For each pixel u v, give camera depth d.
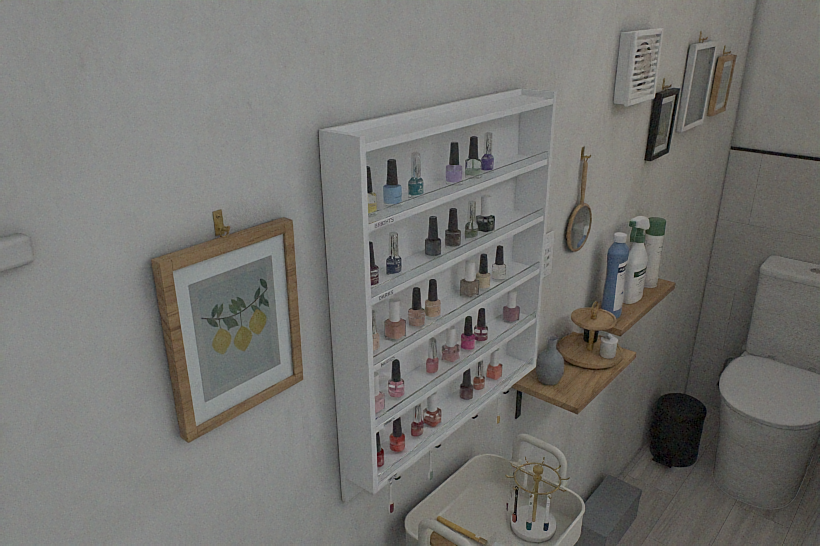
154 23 0.741
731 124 2.616
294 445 1.101
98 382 0.799
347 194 0.966
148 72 0.750
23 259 0.678
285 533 1.141
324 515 1.213
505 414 1.693
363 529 1.324
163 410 0.882
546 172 1.361
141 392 0.849
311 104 0.945
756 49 2.526
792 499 2.500
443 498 1.481
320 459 1.163
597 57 1.587
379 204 1.072
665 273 2.436
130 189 0.769
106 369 0.803
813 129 2.484
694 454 2.685
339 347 1.095
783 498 2.448
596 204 1.799
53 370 0.752
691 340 2.992
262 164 0.906
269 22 0.857
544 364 1.614
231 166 0.868
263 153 0.902
